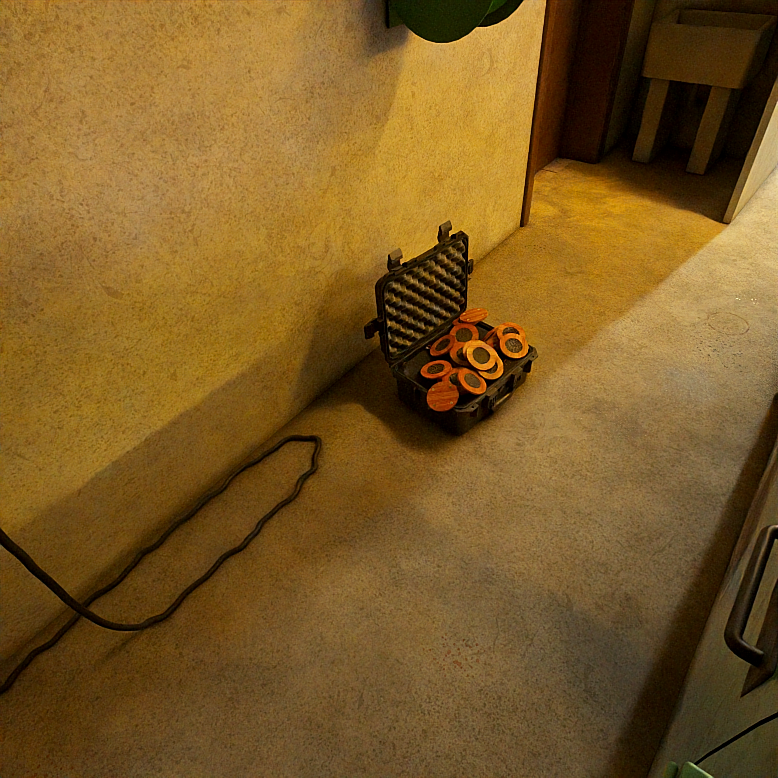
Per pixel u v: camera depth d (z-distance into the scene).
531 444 1.801
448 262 1.888
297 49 1.367
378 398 1.987
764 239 2.620
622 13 2.807
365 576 1.502
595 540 1.545
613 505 1.622
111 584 1.504
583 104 3.158
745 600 0.580
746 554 0.875
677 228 2.731
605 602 1.419
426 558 1.531
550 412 1.897
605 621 1.384
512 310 2.320
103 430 1.353
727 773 0.486
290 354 1.796
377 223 1.888
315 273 1.739
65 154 1.051
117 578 1.516
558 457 1.758
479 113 2.121
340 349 2.004
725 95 2.865
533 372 2.044
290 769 1.193
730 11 2.933
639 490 1.655
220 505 1.690
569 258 2.585
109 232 1.176
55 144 1.032
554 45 2.822
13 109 0.960
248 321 1.593
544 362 2.080
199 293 1.420
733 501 1.612
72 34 0.986
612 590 1.440
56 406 1.234
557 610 1.410
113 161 1.126
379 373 2.081
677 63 2.870
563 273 2.498
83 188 1.100
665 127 3.252
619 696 1.262
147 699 1.307
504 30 2.037
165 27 1.104
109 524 1.481
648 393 1.939
